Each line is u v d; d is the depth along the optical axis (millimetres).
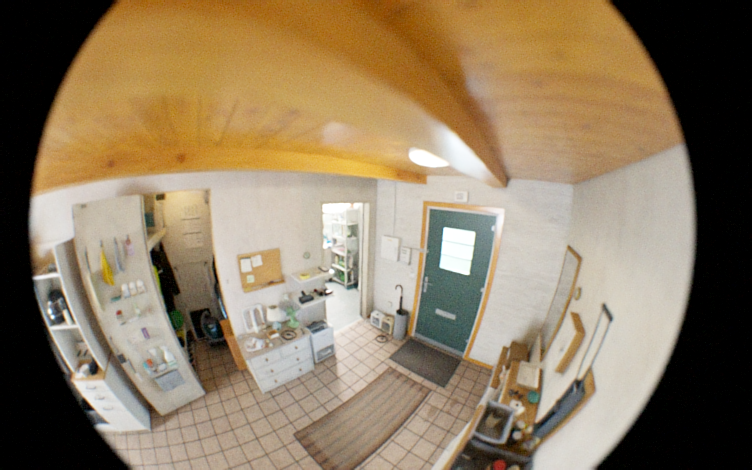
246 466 630
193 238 2179
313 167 1246
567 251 1182
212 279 2443
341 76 187
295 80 188
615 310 309
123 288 707
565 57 117
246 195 1673
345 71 176
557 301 1154
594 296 545
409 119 321
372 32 175
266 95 214
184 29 57
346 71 176
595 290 551
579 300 735
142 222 985
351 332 2909
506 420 588
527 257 1615
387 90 220
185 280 2111
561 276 1224
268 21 94
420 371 2051
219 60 115
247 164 934
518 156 798
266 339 1736
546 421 381
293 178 2014
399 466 839
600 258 566
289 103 251
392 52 207
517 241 1692
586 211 850
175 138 514
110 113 156
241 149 892
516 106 341
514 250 1722
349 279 4727
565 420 255
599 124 217
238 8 71
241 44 104
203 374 1517
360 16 156
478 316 2033
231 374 1690
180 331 1638
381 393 1745
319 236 2372
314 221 2292
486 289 1961
